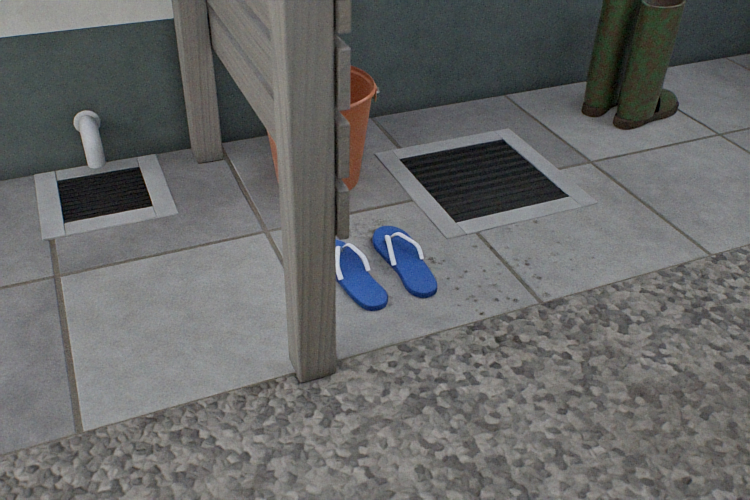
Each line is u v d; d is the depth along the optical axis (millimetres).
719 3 2472
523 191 1872
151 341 1409
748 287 1589
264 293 1530
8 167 1840
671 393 1338
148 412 1272
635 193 1882
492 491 1162
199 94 1833
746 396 1337
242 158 1971
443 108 2242
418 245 1613
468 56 2195
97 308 1480
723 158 2040
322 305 1243
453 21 2109
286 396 1308
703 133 2156
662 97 2178
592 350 1421
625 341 1444
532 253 1665
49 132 1832
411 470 1190
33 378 1326
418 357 1394
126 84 1841
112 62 1798
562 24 2265
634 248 1690
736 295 1566
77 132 1859
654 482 1184
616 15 2041
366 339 1428
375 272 1595
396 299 1526
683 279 1605
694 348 1433
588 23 2302
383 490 1158
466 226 1736
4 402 1280
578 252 1673
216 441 1226
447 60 2174
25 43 1697
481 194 1856
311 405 1293
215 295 1521
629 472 1198
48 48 1722
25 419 1252
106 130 1886
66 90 1792
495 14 2151
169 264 1599
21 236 1667
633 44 2042
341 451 1216
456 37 2142
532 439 1246
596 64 2140
